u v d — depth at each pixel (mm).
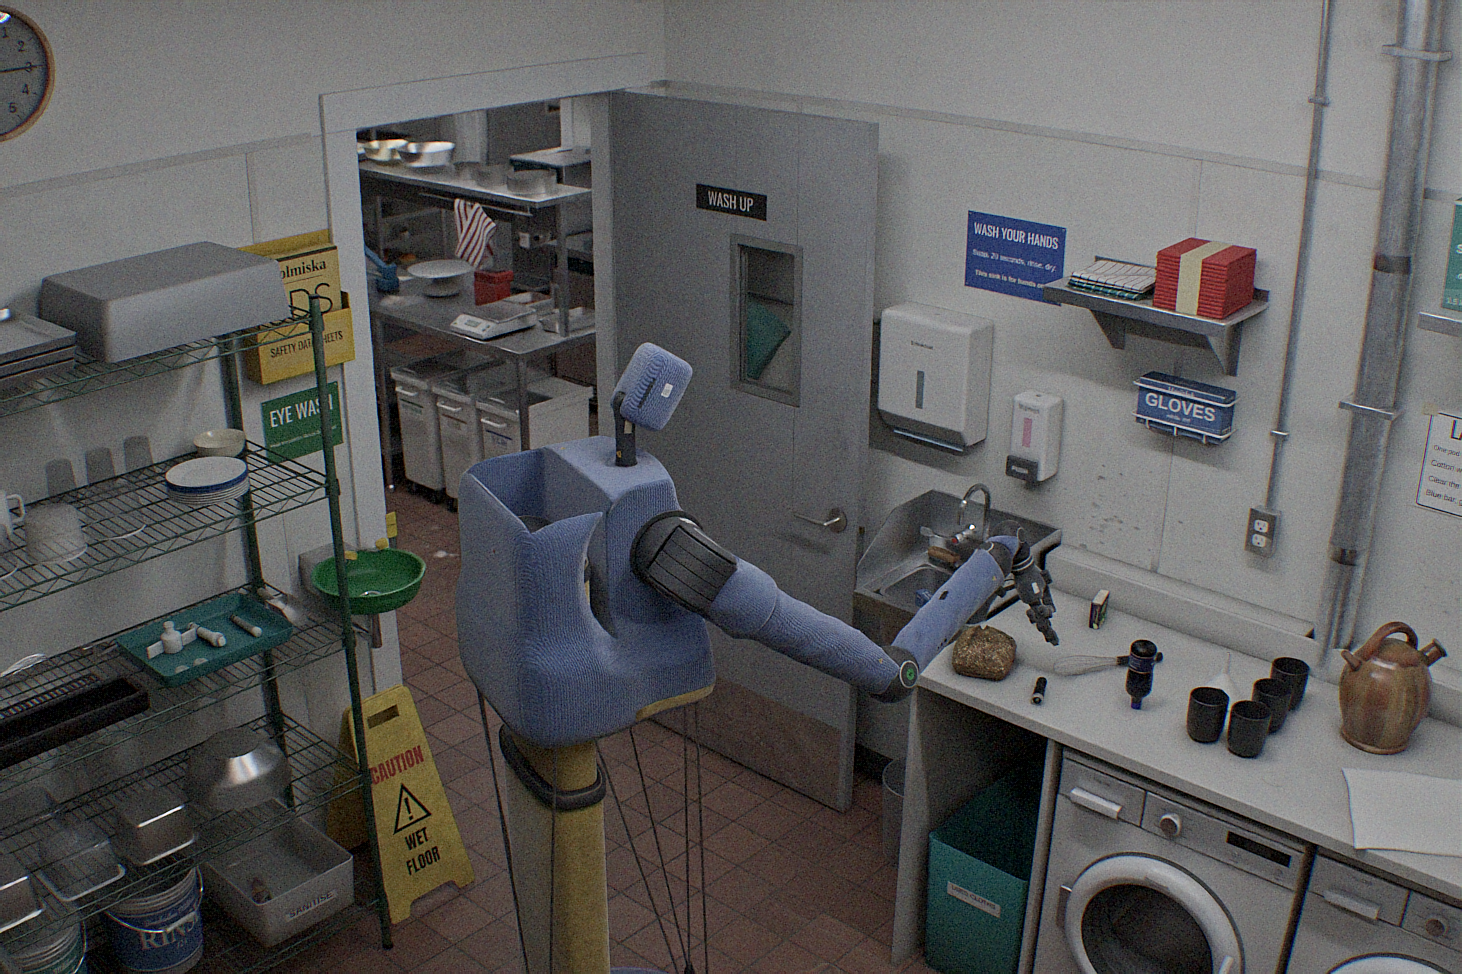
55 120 3134
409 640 5592
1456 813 2888
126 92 3243
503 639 2755
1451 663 3289
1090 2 3468
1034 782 4075
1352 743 3154
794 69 4148
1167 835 3177
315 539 3980
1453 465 3163
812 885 4208
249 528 3773
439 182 6195
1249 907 3078
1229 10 3232
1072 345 3788
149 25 3238
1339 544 3313
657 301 4456
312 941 3959
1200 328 3244
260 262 3209
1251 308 3322
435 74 3872
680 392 2823
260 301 3203
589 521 2668
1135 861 3228
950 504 4189
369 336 3920
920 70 3863
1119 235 3603
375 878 3848
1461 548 3202
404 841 4059
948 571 4160
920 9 3806
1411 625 3338
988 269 3895
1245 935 3103
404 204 9636
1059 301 3479
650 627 2866
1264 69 3218
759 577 2778
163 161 3359
